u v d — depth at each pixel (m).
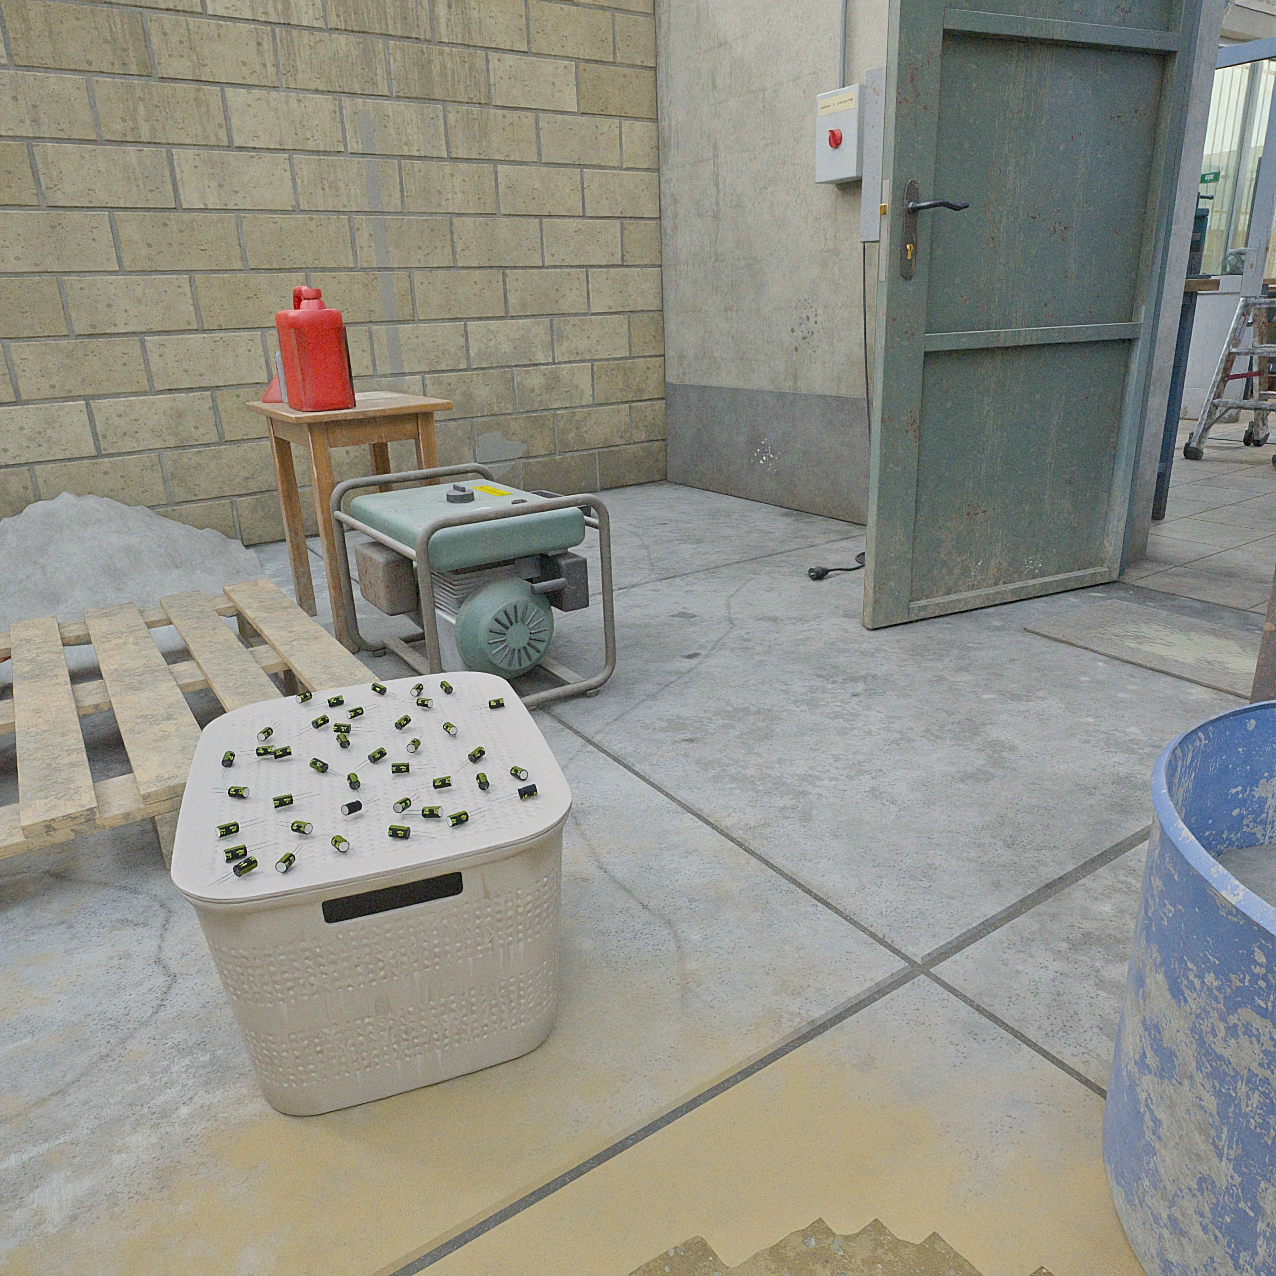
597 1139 0.984
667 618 2.611
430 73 3.538
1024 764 1.730
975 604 2.563
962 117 2.153
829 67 3.272
